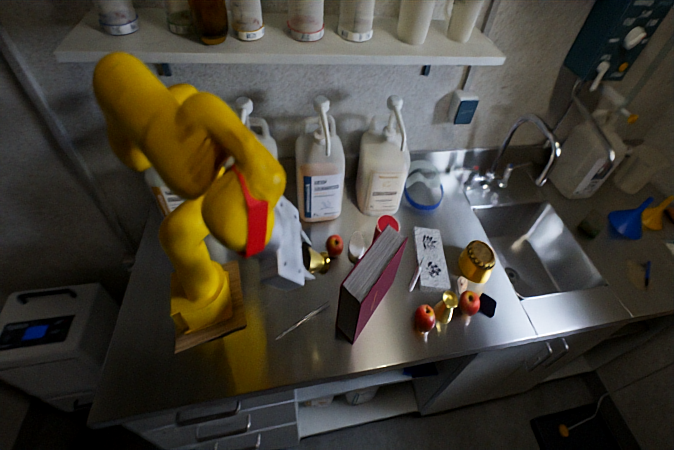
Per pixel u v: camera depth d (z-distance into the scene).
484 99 1.072
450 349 0.811
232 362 0.740
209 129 0.367
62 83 0.786
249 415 0.901
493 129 1.172
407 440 1.481
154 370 0.713
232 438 1.042
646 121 1.309
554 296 0.942
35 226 1.058
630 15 0.847
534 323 0.881
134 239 1.186
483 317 0.876
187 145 0.366
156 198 0.836
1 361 1.011
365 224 1.039
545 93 1.107
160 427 0.829
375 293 0.736
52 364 1.078
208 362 0.735
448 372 1.135
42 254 1.146
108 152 0.932
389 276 0.802
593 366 1.631
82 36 0.605
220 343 0.764
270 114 0.953
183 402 0.681
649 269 1.025
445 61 0.724
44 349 1.036
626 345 1.461
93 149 0.917
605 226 1.147
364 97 0.977
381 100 0.996
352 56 0.674
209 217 0.361
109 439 1.372
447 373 1.143
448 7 0.847
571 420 1.594
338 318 0.787
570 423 1.585
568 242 1.121
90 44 0.589
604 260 1.048
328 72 0.901
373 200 1.011
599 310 0.928
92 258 1.209
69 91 0.801
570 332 0.892
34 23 0.696
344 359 0.770
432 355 0.797
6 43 0.695
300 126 1.001
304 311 0.835
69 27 0.713
